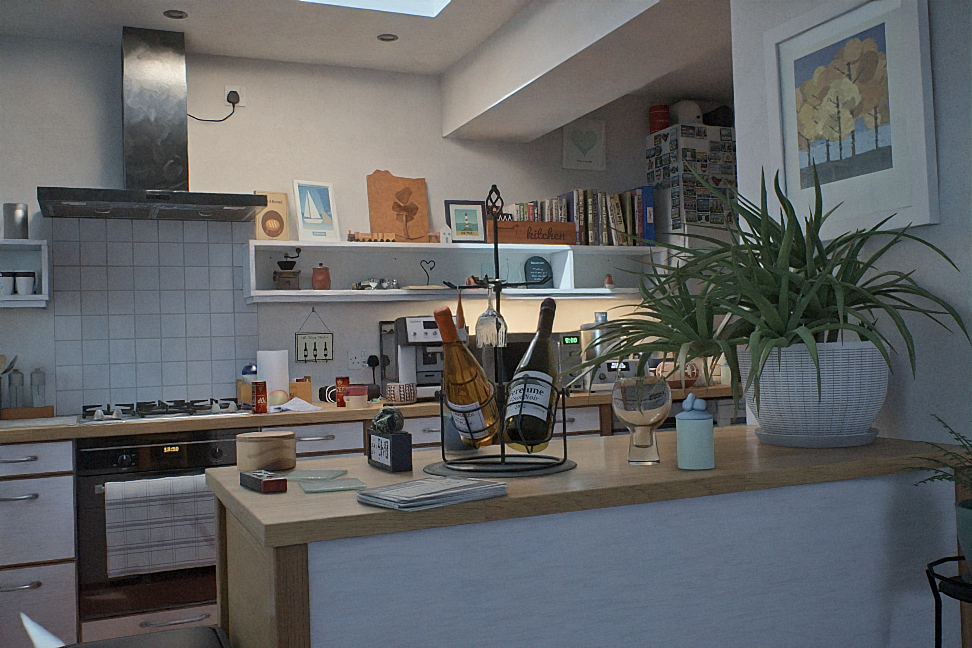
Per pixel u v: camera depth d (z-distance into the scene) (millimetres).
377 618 1252
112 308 3661
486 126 4075
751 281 1849
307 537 1196
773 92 2160
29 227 3557
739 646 1495
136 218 3679
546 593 1357
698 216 4468
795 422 1789
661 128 4633
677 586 1451
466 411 1636
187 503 3086
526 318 4410
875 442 1835
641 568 1425
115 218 3656
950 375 1773
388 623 1258
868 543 1615
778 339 1610
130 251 3695
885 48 1867
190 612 3149
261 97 3935
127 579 3235
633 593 1418
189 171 3805
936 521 1683
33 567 2960
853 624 1595
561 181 4513
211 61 3855
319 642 1219
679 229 4458
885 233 1734
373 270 4101
